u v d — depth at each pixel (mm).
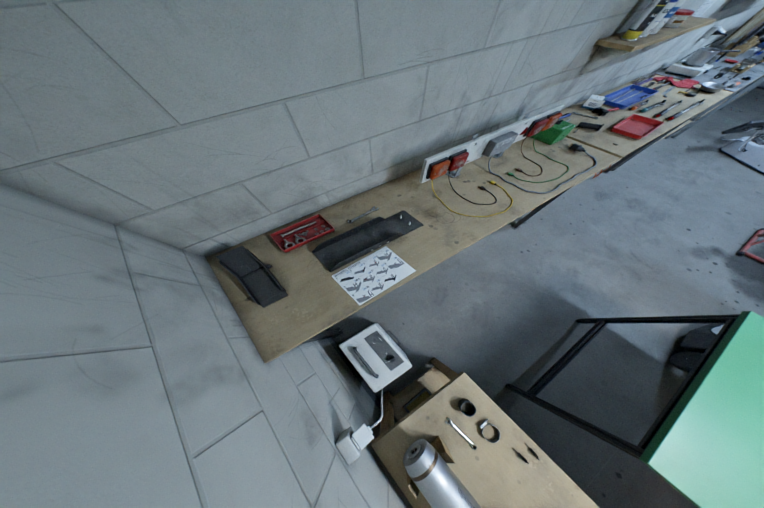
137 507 239
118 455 257
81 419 255
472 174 1077
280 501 370
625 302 1563
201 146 510
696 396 651
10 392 228
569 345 1412
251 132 541
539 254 1794
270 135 572
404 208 957
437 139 978
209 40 379
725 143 2616
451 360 1373
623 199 2126
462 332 1465
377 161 888
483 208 950
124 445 267
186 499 276
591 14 823
